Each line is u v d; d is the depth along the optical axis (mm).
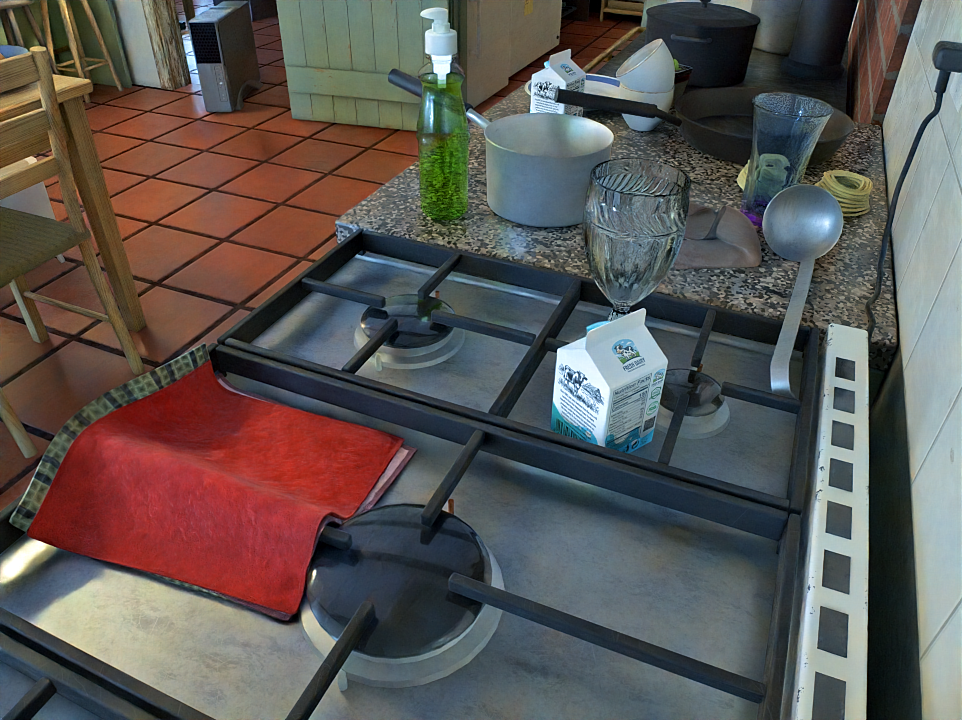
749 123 1155
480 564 464
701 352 634
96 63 4344
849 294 740
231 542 479
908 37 1103
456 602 441
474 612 438
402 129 3740
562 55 1074
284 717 404
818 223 802
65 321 2286
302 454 566
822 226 799
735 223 796
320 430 589
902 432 581
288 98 4189
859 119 1394
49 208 2494
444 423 563
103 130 3735
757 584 481
